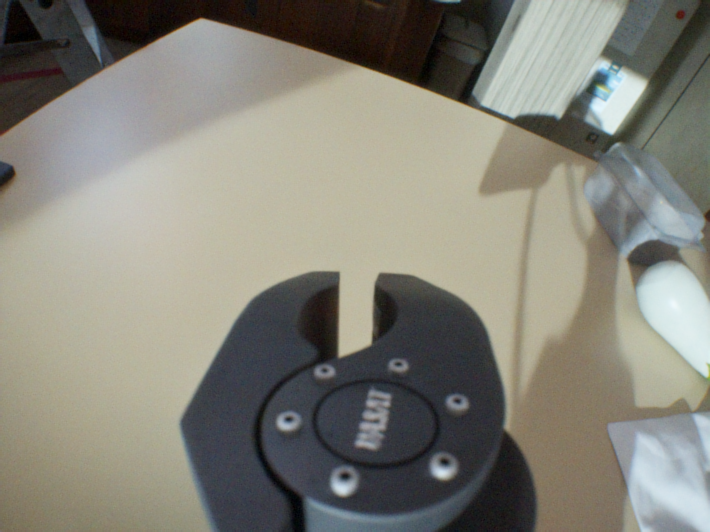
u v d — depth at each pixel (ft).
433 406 0.250
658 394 1.188
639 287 1.369
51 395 0.759
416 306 0.388
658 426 1.073
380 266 1.250
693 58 4.605
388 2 2.808
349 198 1.427
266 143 1.521
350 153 1.615
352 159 1.591
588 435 1.027
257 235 1.206
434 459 0.202
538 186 1.854
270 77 1.889
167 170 1.292
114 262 1.016
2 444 0.664
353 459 0.210
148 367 0.865
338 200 1.405
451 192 1.617
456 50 5.636
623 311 1.419
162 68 1.725
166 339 0.921
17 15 5.633
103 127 1.358
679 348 1.292
